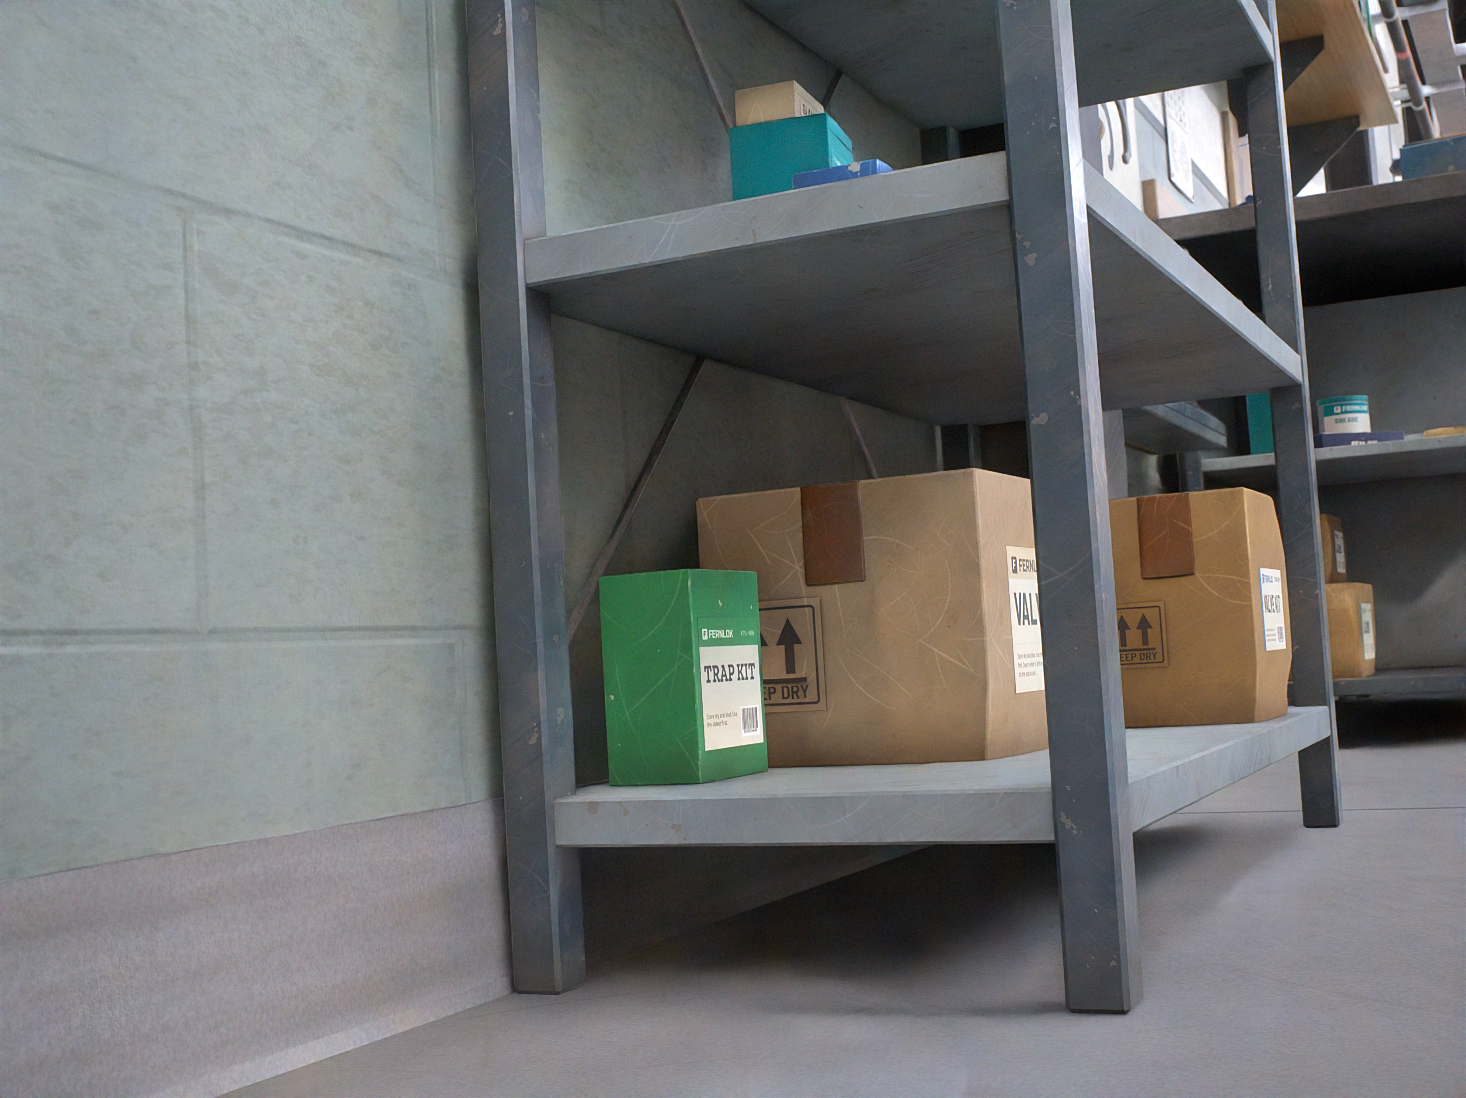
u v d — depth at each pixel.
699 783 1.131
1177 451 2.860
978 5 1.556
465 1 1.122
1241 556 1.473
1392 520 3.295
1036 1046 0.854
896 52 1.667
